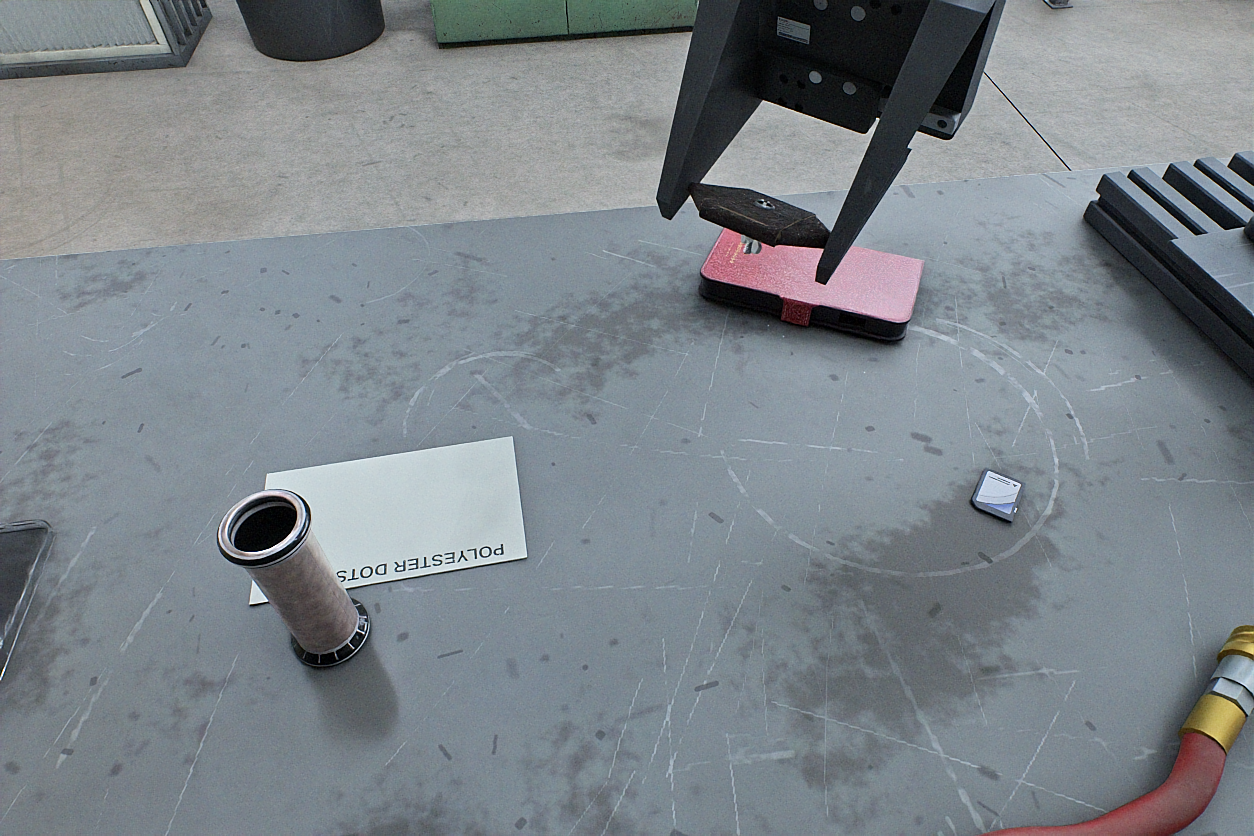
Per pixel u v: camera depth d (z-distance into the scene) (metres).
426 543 0.456
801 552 0.450
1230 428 0.504
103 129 2.517
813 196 0.678
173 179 2.322
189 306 0.597
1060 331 0.564
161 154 2.413
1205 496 0.470
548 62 2.768
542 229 0.653
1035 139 2.388
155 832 0.360
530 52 2.820
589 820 0.360
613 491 0.480
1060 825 0.356
